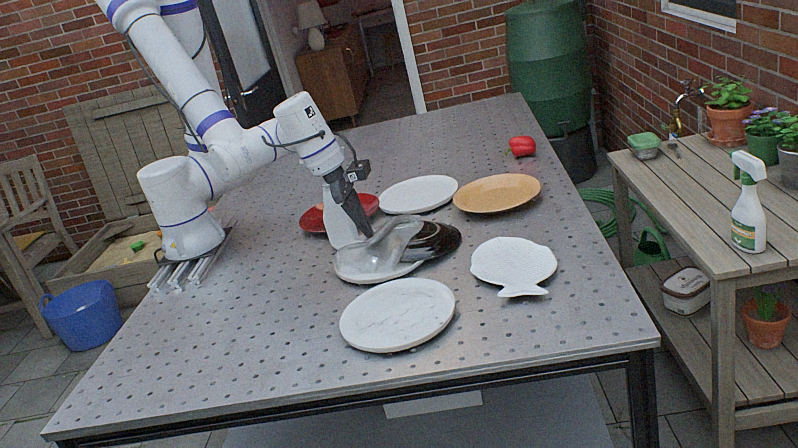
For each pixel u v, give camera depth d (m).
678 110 2.399
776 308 1.720
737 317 1.848
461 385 1.219
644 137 1.984
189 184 1.841
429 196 1.950
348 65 5.643
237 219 2.152
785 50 1.751
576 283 1.346
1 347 3.478
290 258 1.799
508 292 1.342
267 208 2.224
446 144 2.406
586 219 1.597
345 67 5.445
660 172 1.855
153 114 3.949
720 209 1.580
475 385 1.214
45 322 3.400
